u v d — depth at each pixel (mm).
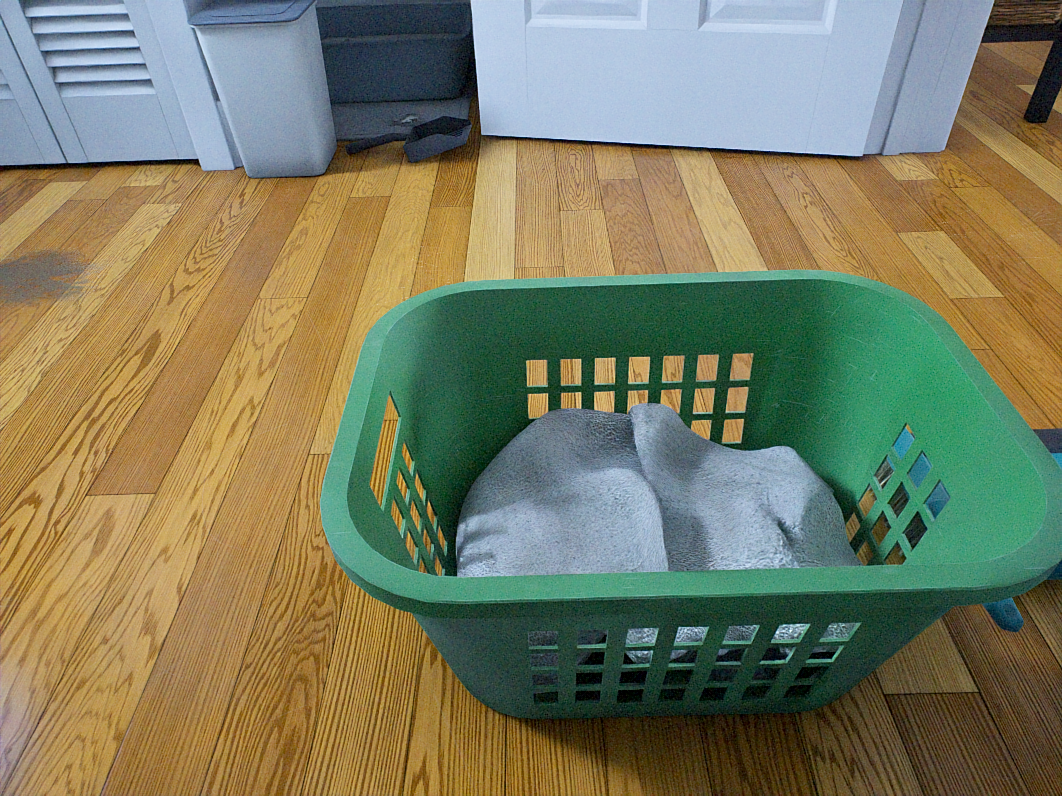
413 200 1435
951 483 573
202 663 687
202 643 703
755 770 598
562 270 1213
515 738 624
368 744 624
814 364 719
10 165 1640
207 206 1445
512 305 693
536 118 1605
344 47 1759
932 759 600
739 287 685
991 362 992
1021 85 1826
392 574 441
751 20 1395
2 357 1075
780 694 595
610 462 719
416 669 675
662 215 1352
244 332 1105
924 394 617
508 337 711
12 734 641
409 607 437
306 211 1413
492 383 737
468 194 1448
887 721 625
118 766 617
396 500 598
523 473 698
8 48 1447
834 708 635
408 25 2047
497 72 1561
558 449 706
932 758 600
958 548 557
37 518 832
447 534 740
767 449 737
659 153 1573
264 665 683
